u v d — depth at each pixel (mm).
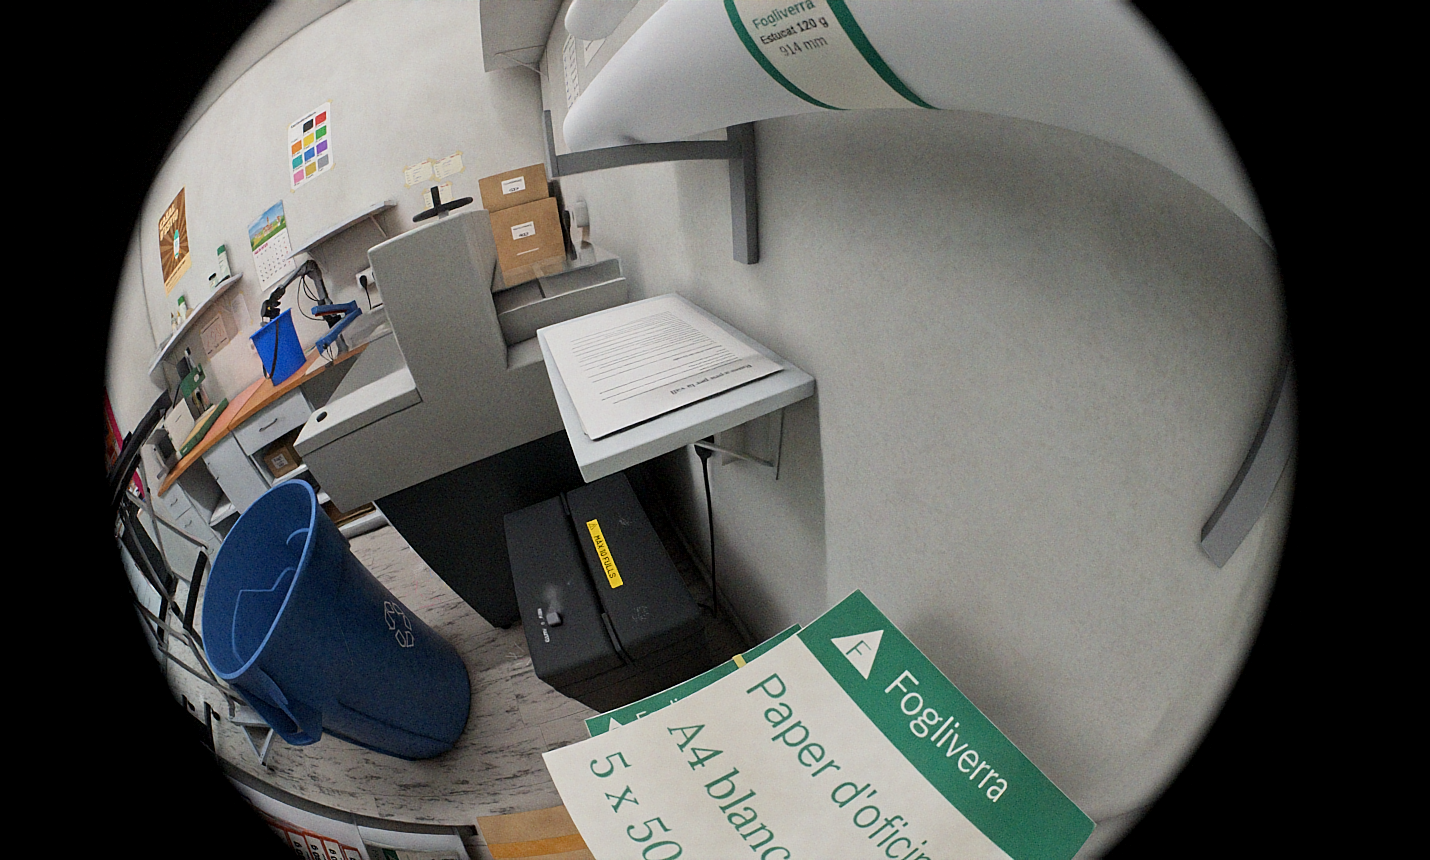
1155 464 93
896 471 313
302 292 1092
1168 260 61
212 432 641
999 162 134
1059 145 93
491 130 1267
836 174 252
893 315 263
